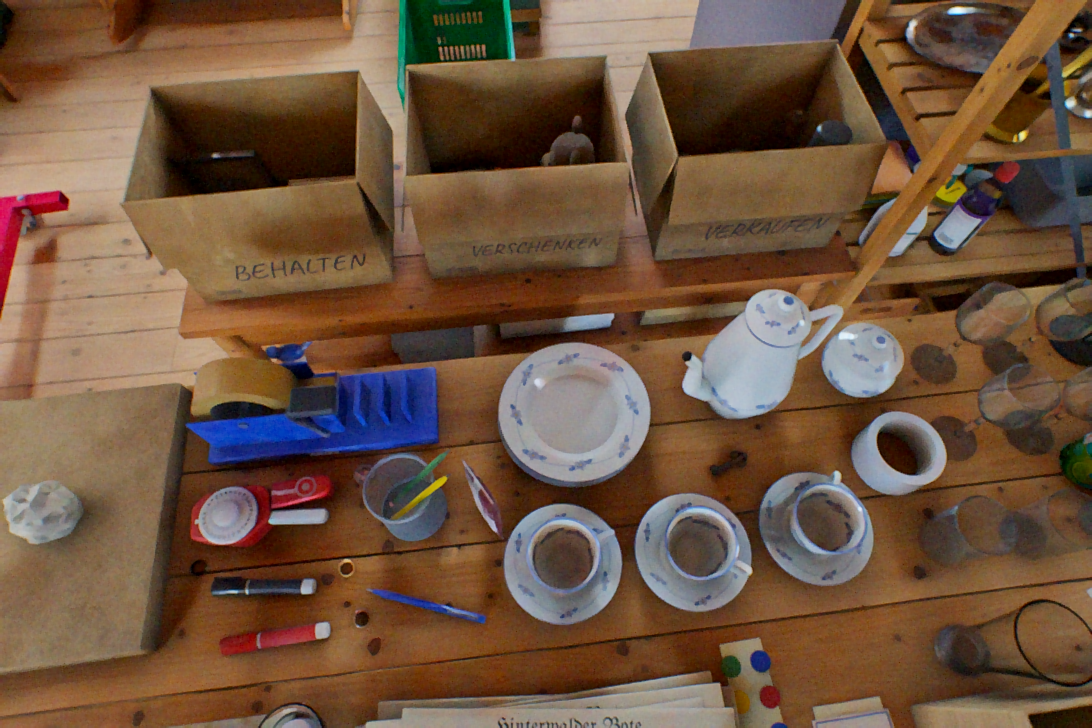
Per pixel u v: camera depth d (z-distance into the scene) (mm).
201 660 705
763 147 1492
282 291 1299
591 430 812
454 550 766
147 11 2452
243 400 718
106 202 2000
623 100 2250
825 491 756
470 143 1382
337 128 1304
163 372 1723
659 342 906
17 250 1907
